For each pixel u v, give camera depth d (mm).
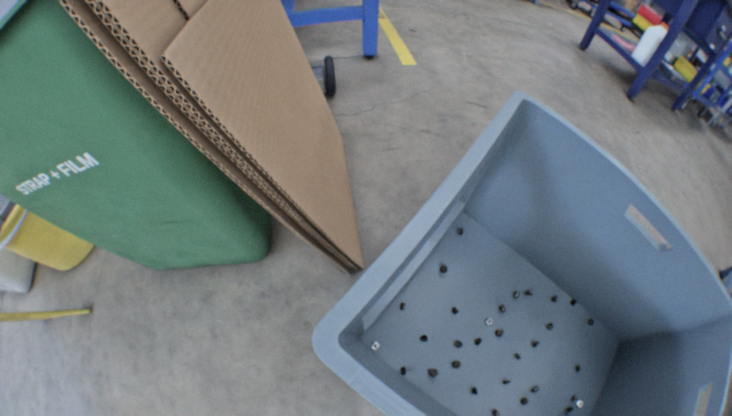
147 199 228
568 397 322
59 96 93
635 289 281
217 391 360
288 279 467
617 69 1011
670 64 844
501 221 451
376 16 667
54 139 118
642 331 296
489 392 350
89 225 246
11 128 85
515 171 360
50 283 420
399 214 530
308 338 417
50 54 68
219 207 290
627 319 320
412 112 676
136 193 214
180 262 429
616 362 328
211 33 136
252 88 191
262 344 408
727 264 390
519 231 432
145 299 433
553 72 852
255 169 189
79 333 372
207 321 423
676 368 175
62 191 173
